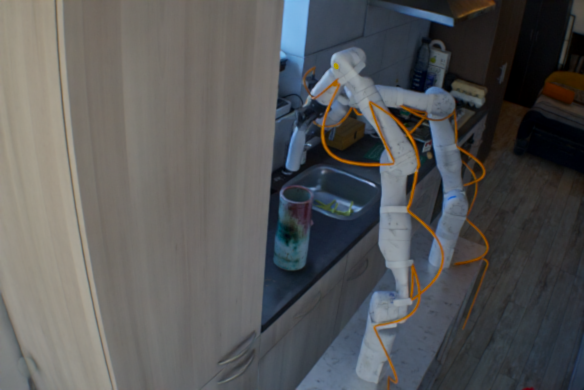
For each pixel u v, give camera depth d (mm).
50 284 1153
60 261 1061
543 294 3391
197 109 1094
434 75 3718
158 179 1068
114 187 968
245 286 1551
